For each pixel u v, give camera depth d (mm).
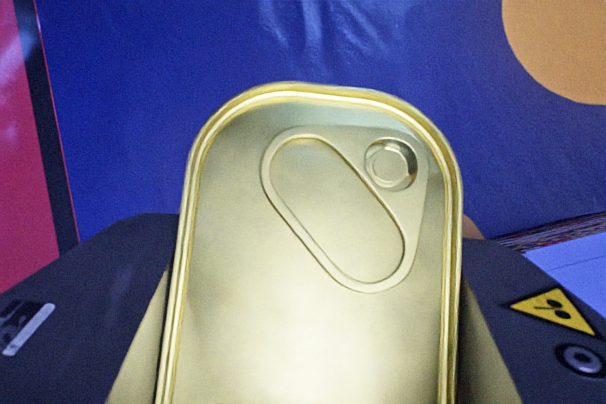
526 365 88
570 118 422
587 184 418
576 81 425
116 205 402
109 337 88
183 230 112
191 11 419
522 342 94
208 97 413
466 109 420
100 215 401
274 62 417
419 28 424
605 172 419
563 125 421
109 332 89
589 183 418
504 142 418
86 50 412
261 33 419
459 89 421
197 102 412
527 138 419
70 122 407
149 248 113
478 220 412
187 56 415
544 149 419
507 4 429
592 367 88
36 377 79
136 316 93
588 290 206
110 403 78
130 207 402
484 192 414
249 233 115
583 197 416
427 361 112
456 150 416
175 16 418
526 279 112
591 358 90
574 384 85
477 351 101
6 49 411
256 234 115
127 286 100
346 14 423
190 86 413
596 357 91
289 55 418
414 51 422
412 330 113
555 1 431
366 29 423
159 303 103
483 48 425
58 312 93
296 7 422
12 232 398
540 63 425
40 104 408
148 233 118
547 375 87
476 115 419
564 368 88
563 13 430
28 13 414
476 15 427
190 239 115
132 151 406
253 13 420
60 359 83
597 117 423
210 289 112
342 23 422
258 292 113
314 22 422
